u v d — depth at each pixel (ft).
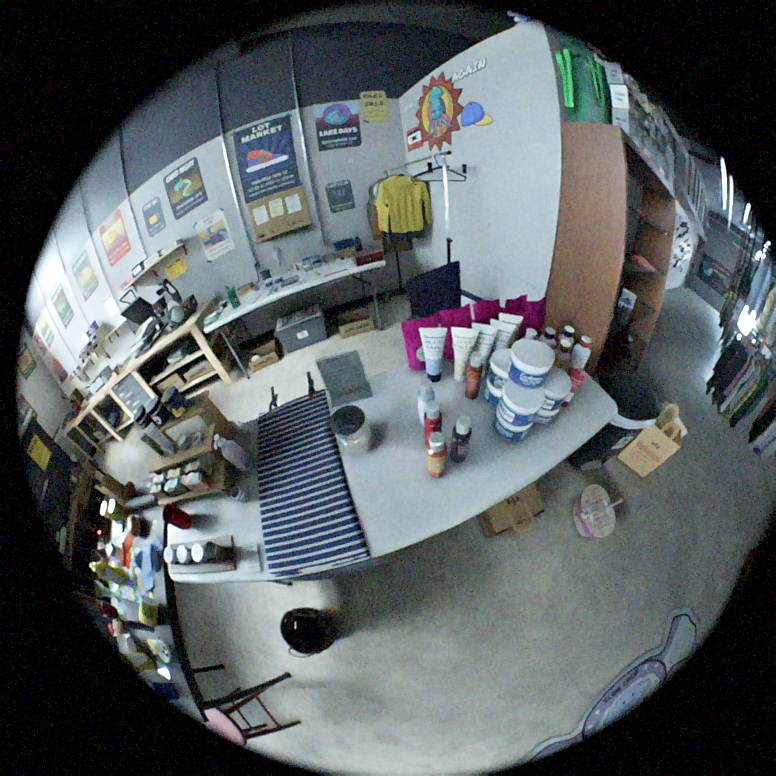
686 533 1.982
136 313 4.328
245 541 1.614
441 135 3.796
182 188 3.281
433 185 5.467
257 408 6.145
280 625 2.103
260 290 6.387
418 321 2.595
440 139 3.933
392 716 1.145
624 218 1.668
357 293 9.205
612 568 2.406
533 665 1.587
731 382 2.651
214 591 2.604
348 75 2.619
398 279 9.435
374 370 6.696
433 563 3.310
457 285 5.134
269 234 5.910
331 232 7.084
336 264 6.751
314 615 2.310
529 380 1.800
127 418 5.657
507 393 1.890
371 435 2.291
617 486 3.506
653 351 6.218
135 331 5.225
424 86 2.738
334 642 2.292
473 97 2.170
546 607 2.353
